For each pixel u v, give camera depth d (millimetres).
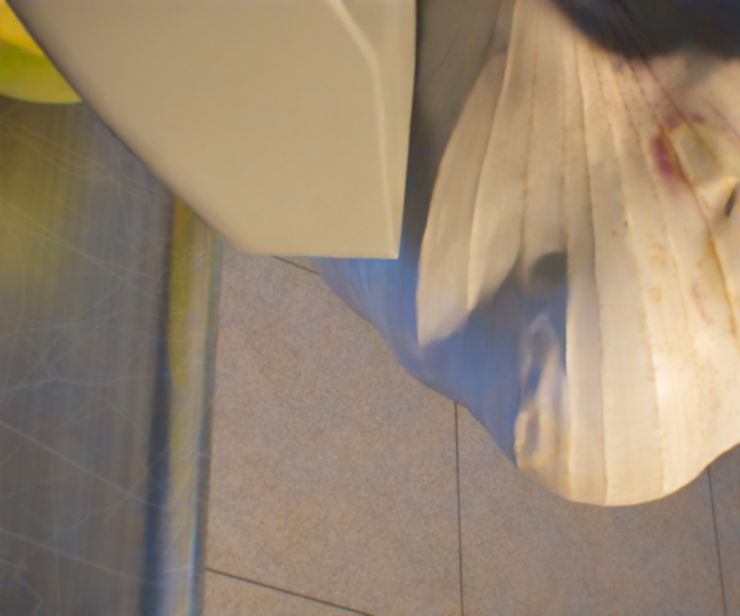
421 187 151
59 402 382
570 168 146
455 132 149
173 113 120
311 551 1524
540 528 1702
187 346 405
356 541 1559
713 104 147
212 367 398
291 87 117
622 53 147
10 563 357
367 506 1585
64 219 406
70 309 395
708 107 147
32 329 386
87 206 411
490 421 157
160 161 125
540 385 148
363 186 127
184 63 115
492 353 152
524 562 1669
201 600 368
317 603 1502
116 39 113
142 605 371
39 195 404
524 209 147
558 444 150
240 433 1537
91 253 406
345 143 122
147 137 123
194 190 128
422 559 1595
